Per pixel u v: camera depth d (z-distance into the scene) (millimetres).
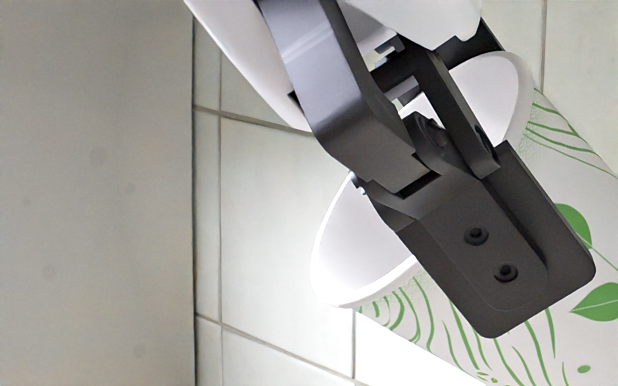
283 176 932
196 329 1028
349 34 284
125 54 949
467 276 319
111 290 967
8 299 909
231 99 966
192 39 988
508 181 318
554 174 348
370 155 274
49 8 902
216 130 983
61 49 913
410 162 282
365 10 291
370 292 339
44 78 907
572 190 352
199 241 1013
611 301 358
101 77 938
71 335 948
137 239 978
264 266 958
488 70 384
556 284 332
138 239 978
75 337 951
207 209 1001
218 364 1012
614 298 359
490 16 784
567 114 751
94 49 931
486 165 304
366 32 312
